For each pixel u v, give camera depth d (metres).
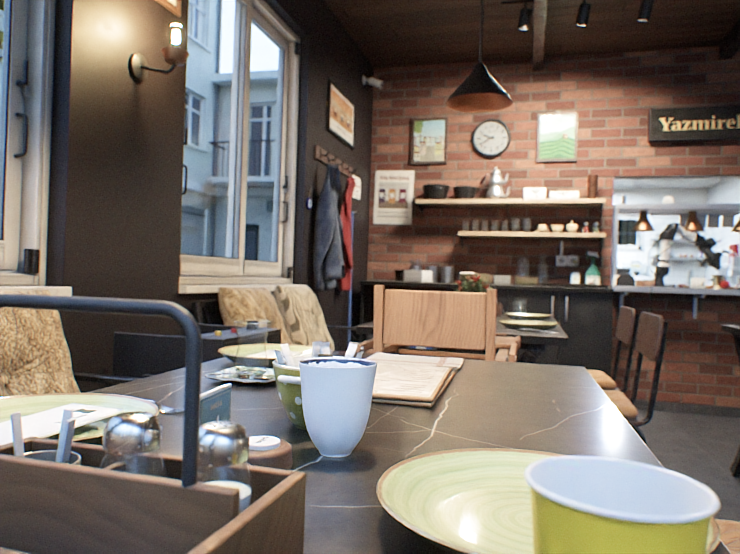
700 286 4.240
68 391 1.423
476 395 0.934
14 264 1.710
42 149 1.737
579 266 4.575
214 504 0.293
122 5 1.964
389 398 0.844
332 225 3.667
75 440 0.530
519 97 4.713
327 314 4.060
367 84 4.866
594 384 1.073
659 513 0.281
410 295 1.597
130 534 0.307
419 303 1.590
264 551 0.308
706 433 3.775
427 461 0.511
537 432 0.714
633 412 2.086
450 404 0.860
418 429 0.710
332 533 0.415
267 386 0.954
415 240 4.917
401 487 0.459
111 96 1.926
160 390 0.894
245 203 2.993
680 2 3.694
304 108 3.594
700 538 0.232
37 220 1.727
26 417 0.634
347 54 4.326
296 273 3.589
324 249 3.662
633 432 0.729
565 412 0.831
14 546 0.327
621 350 4.484
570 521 0.238
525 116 4.699
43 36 1.729
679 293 4.175
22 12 1.712
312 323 3.117
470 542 0.392
